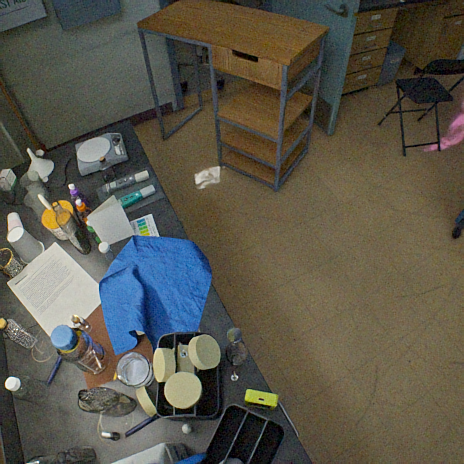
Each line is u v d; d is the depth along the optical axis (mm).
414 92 2267
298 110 2088
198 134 2703
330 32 2065
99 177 1231
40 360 840
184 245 1041
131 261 1012
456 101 2928
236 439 651
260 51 1573
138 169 1243
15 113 1895
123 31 2180
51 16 1876
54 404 772
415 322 1738
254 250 2065
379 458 1360
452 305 1776
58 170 1268
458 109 2851
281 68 1577
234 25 1772
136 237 1059
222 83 3003
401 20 3028
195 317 907
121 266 995
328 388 1574
